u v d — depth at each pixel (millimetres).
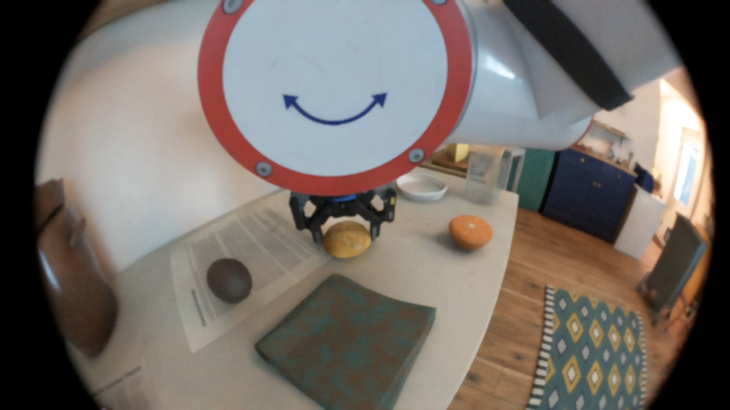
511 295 1136
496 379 680
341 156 63
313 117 52
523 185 2015
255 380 138
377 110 55
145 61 157
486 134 79
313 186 69
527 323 924
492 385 657
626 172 1024
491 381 678
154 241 284
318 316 208
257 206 449
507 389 612
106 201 167
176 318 173
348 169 67
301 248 324
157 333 140
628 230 1075
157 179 271
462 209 427
